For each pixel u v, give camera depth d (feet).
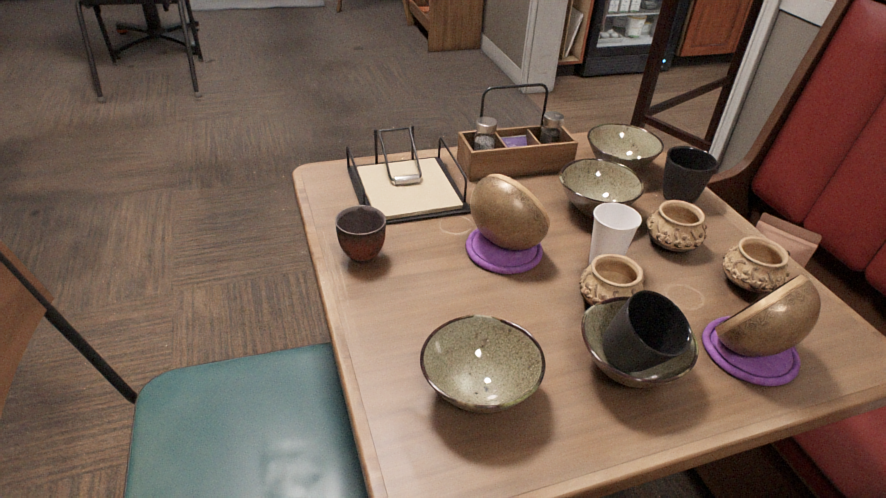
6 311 2.710
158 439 3.193
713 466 4.450
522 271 3.004
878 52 4.239
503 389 2.349
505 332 2.444
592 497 2.170
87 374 5.362
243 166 8.251
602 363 2.296
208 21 12.618
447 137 9.296
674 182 3.495
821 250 4.944
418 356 2.544
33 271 6.353
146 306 6.063
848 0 4.455
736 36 11.973
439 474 2.123
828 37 4.612
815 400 2.498
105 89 9.815
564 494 2.100
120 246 6.763
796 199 4.893
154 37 11.232
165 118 9.178
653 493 4.817
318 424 3.308
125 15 12.573
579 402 2.410
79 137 8.569
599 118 10.183
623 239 2.876
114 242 6.810
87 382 5.295
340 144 8.905
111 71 10.371
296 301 6.260
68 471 4.638
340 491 3.034
